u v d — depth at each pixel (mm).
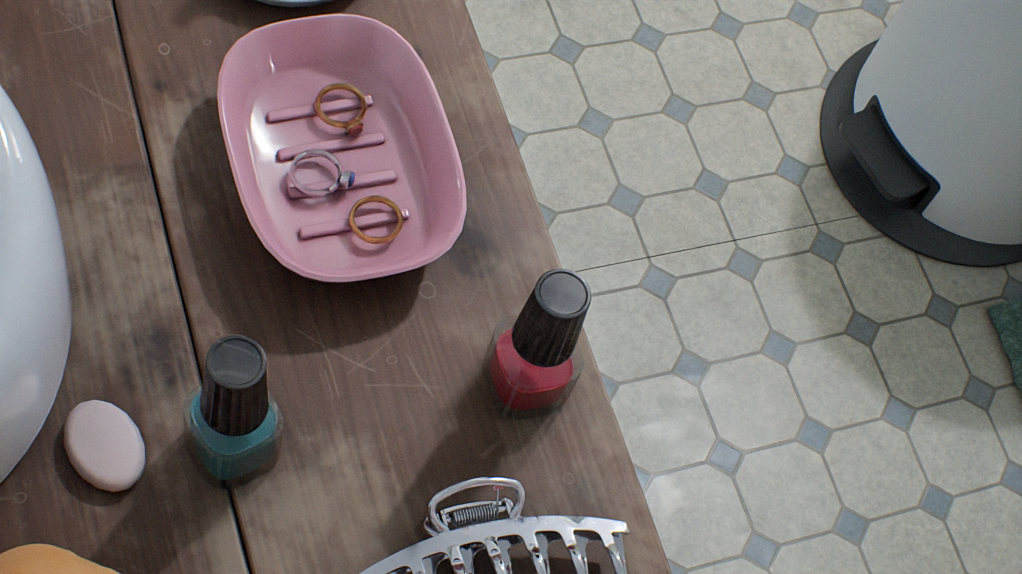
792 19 1850
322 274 591
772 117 1775
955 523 1571
